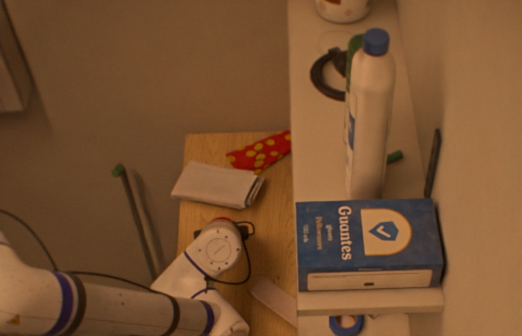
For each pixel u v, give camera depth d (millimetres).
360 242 1093
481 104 858
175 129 2302
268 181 2184
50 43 2017
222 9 1952
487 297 863
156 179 2486
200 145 2262
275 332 1914
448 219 1067
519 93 713
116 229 2695
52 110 2217
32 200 2548
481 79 853
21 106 2047
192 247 1744
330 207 1128
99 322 1379
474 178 905
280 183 2179
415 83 1302
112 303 1396
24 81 2059
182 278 1731
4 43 1914
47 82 2129
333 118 1313
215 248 1714
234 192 2078
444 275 1110
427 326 1269
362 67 995
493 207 824
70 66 2085
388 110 1035
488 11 809
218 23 1988
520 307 736
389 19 1459
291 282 1995
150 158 2403
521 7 694
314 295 1116
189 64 2098
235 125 2298
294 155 1266
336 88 1354
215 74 2131
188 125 2291
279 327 1922
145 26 1986
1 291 1187
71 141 2326
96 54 2055
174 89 2171
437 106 1115
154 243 2771
